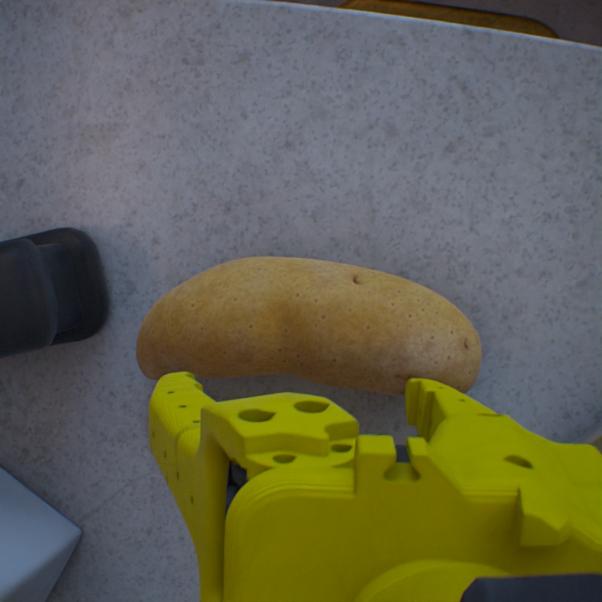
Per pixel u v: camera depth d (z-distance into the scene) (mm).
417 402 207
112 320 286
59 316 263
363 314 231
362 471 114
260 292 239
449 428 133
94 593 303
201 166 271
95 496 297
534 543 113
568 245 246
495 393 258
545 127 243
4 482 296
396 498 115
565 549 117
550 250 248
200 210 273
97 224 282
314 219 264
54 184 284
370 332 230
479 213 252
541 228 248
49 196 285
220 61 264
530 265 250
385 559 118
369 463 114
